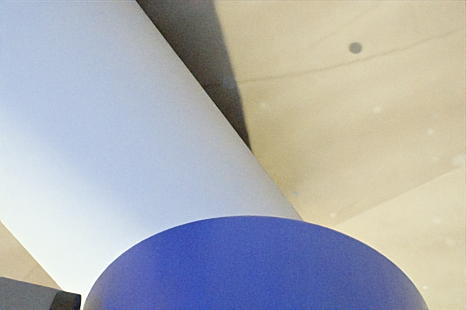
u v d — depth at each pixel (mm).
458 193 187
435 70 173
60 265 159
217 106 191
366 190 193
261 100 188
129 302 56
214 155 160
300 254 56
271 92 186
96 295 62
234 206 160
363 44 174
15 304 55
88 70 146
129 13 157
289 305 52
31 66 142
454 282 199
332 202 197
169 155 153
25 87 143
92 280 158
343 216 198
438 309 205
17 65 142
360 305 54
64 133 145
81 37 146
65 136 146
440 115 178
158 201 152
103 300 60
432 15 168
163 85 156
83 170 148
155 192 151
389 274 59
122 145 149
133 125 150
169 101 156
